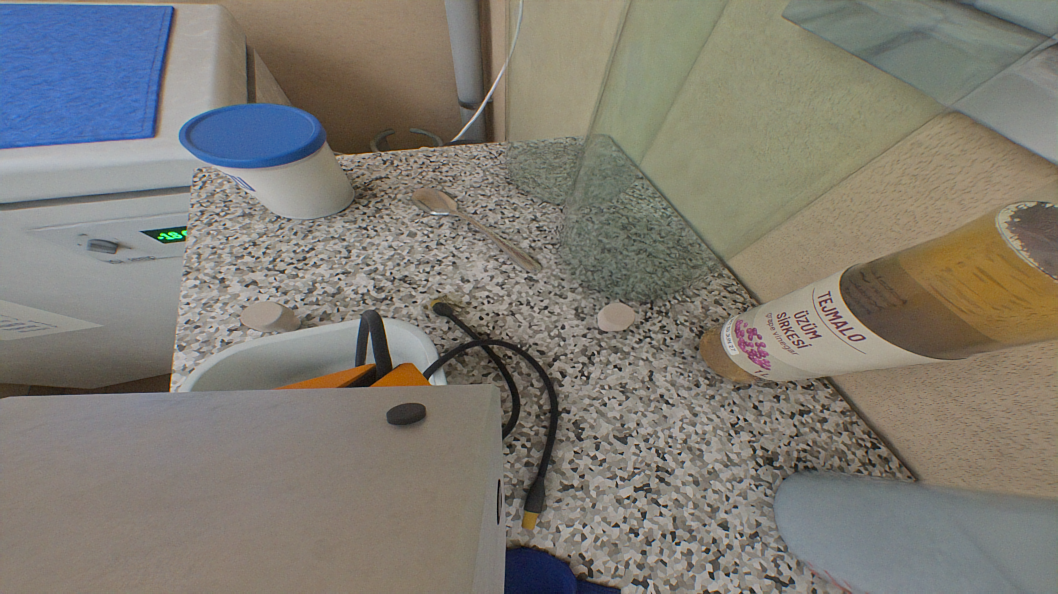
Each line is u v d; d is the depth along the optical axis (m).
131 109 0.384
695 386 0.263
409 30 0.730
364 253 0.300
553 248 0.326
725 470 0.231
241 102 0.475
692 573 0.198
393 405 0.055
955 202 0.183
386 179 0.355
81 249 0.450
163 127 0.379
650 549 0.202
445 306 0.265
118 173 0.365
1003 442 0.200
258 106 0.270
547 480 0.217
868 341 0.152
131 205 0.412
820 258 0.259
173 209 0.434
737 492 0.224
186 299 0.260
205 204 0.312
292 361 0.219
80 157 0.345
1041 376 0.177
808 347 0.180
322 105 0.832
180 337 0.243
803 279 0.278
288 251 0.293
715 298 0.312
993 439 0.203
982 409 0.203
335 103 0.836
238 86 0.486
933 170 0.187
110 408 0.054
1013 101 0.140
